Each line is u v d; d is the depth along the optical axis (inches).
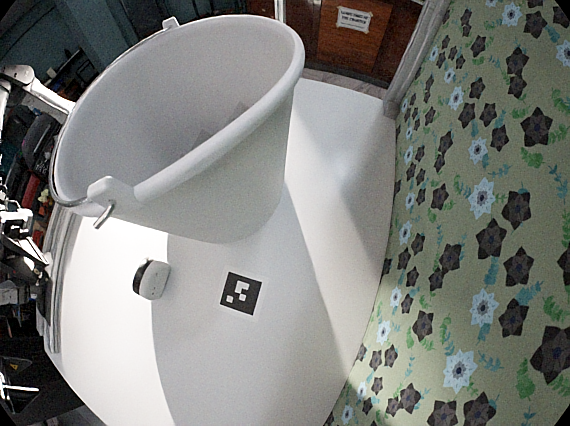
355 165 16.23
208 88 11.99
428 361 5.12
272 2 38.45
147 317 12.39
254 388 10.84
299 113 18.12
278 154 7.91
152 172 12.93
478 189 5.55
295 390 10.78
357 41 46.18
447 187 7.98
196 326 12.39
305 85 19.60
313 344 12.01
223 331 12.34
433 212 8.94
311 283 13.41
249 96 12.35
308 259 13.94
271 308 12.90
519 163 3.20
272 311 12.84
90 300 12.37
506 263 3.38
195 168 3.86
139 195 3.54
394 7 28.94
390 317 9.86
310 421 9.64
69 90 54.82
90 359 10.03
